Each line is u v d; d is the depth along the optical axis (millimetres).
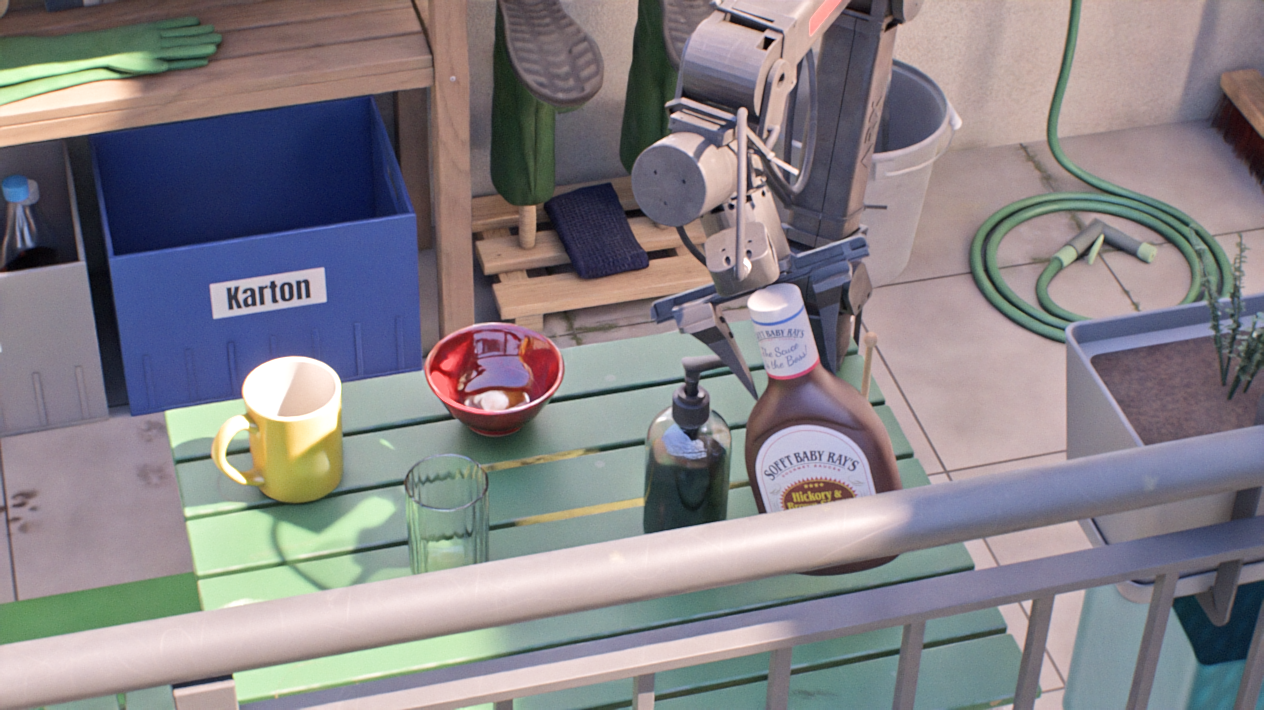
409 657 1858
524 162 3288
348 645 1503
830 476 1817
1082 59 3661
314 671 1844
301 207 3398
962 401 3240
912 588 1657
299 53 2946
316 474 1969
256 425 1938
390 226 3100
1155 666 1766
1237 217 3591
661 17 3161
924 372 3286
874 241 3359
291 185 3370
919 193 3354
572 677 1586
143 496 3059
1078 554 1687
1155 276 3470
